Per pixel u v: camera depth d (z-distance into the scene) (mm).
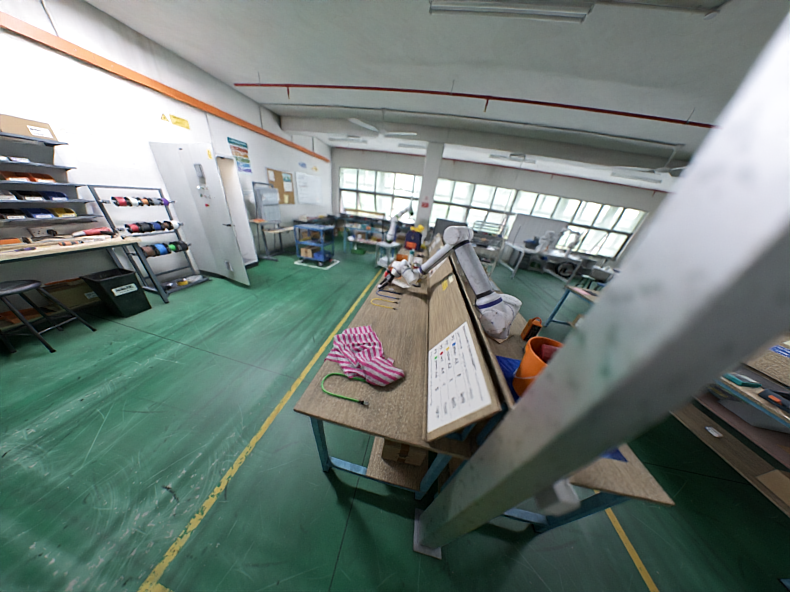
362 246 6131
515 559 826
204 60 2262
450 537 672
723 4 987
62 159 1607
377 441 1094
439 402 684
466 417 543
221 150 2960
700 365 178
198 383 1396
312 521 866
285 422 1253
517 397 834
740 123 147
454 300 1139
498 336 1211
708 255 156
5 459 853
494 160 5080
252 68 2352
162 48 2059
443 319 1106
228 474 969
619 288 229
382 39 1701
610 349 226
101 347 1530
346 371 828
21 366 1270
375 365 832
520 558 830
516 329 1367
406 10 1396
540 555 843
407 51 1808
